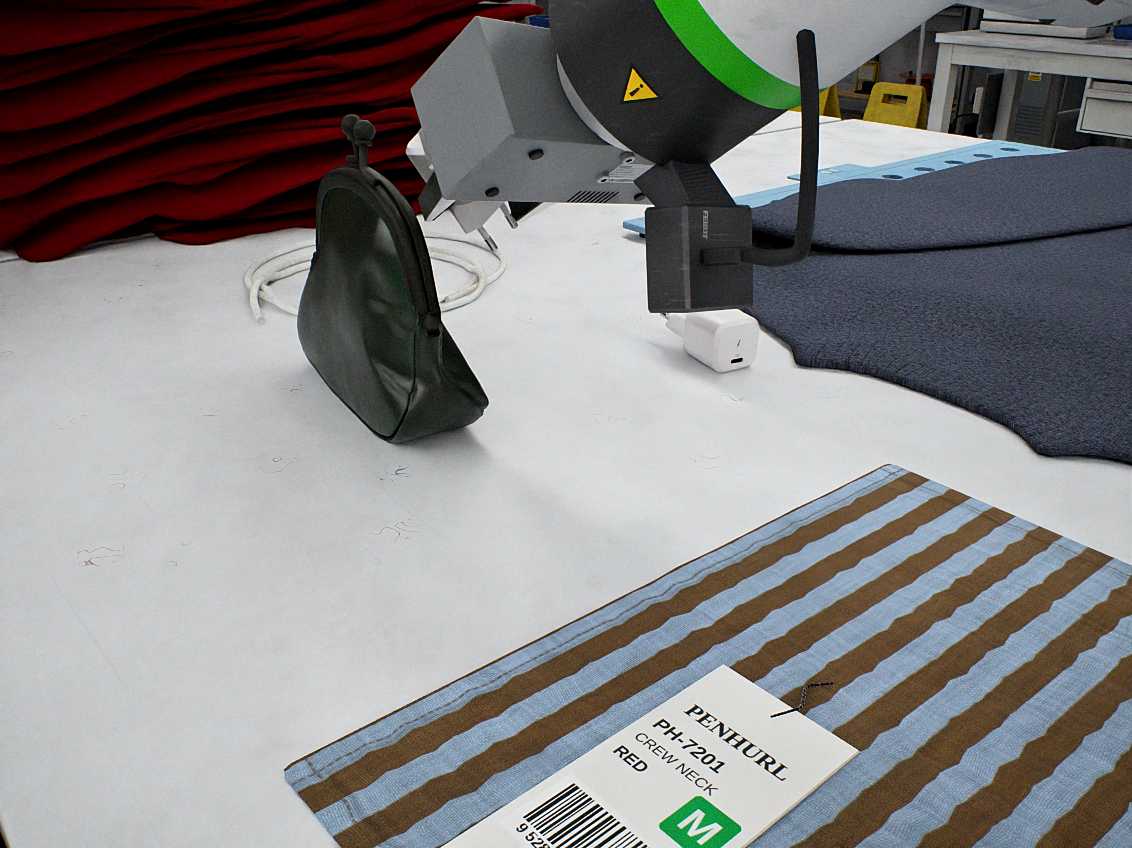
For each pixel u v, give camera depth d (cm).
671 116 37.9
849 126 133.5
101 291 71.3
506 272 75.5
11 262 77.6
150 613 37.6
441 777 30.2
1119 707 32.8
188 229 85.7
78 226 79.7
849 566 40.2
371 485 46.3
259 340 62.8
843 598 38.4
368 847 27.9
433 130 42.8
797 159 113.8
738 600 38.1
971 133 640.4
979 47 309.2
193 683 34.1
